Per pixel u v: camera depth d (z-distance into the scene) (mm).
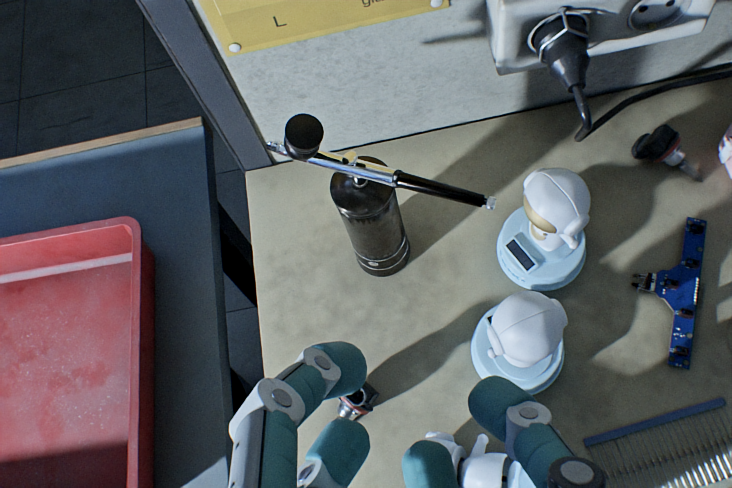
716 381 549
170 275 698
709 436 535
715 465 526
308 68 569
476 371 579
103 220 664
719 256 588
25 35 1894
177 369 659
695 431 537
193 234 713
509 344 484
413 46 565
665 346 565
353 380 264
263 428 207
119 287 698
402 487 552
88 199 747
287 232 654
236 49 532
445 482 277
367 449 282
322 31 531
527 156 649
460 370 581
